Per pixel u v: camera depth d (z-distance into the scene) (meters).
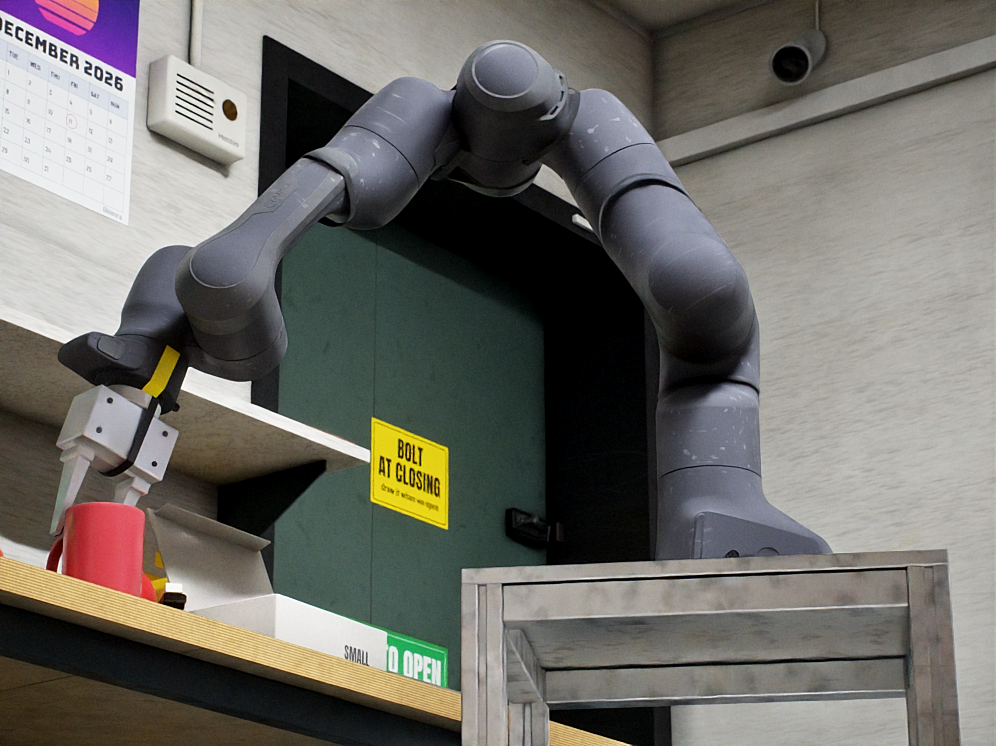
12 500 3.406
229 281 2.670
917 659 2.459
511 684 2.774
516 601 2.535
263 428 3.498
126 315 2.777
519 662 2.685
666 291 2.709
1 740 3.033
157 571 3.596
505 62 2.829
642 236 2.793
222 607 2.841
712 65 4.961
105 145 3.733
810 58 4.703
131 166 3.770
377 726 2.882
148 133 3.816
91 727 2.971
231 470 3.665
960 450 4.389
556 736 3.084
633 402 4.764
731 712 4.520
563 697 2.853
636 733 4.551
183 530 2.985
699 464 2.704
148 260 2.811
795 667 2.829
